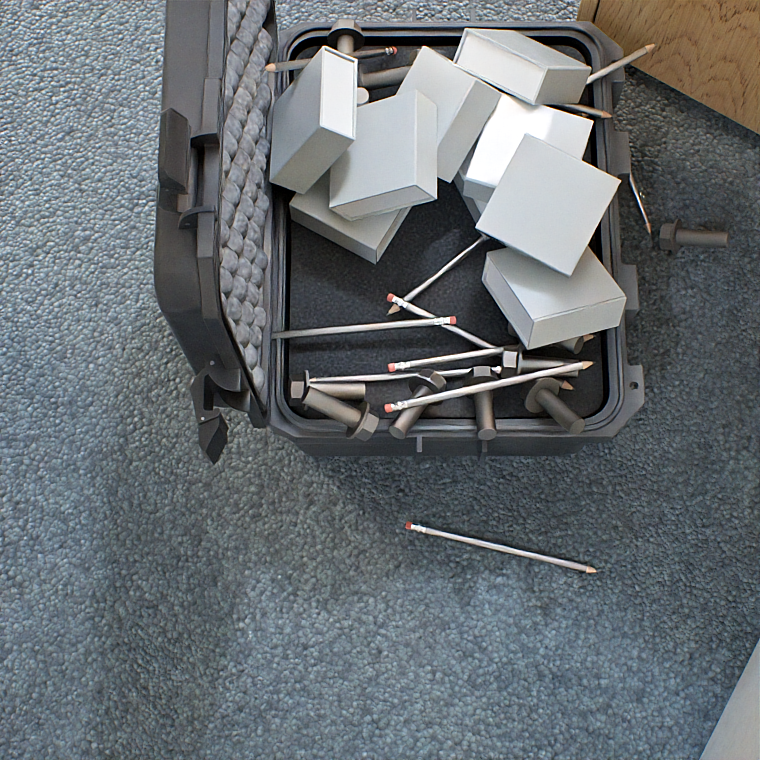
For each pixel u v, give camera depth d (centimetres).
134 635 127.9
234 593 129.0
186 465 132.7
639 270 138.5
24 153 142.4
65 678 126.8
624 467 132.6
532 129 121.1
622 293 118.3
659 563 129.8
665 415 134.1
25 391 134.9
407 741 125.1
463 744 125.0
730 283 138.1
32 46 146.1
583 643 127.6
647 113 143.7
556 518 131.1
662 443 133.3
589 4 137.2
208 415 100.7
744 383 135.0
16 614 128.5
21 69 145.3
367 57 128.5
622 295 118.1
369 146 119.5
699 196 140.9
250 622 128.2
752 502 131.5
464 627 128.1
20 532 130.8
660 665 127.0
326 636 127.9
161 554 130.1
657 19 132.7
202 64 95.6
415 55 128.8
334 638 127.8
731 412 134.2
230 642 127.7
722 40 129.7
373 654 127.4
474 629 128.0
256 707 126.0
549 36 131.6
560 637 127.8
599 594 129.0
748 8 123.6
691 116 143.6
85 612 128.5
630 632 127.9
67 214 140.4
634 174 141.6
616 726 125.4
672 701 126.1
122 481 132.2
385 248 125.9
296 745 125.0
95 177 141.6
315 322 124.1
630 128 143.2
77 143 142.7
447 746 124.9
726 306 137.4
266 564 129.8
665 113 143.7
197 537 130.6
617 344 121.8
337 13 147.2
